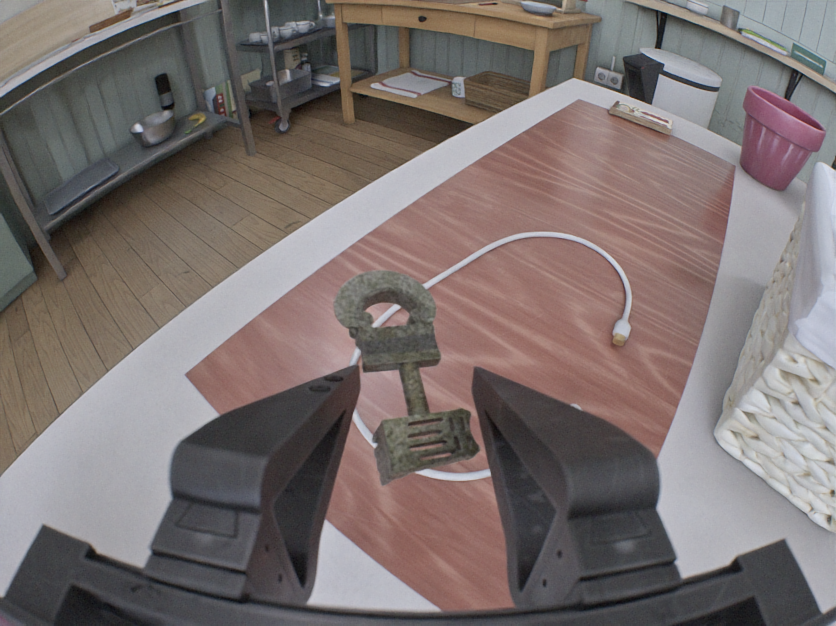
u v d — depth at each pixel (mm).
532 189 420
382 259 346
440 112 1846
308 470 110
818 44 970
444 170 443
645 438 239
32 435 957
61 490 203
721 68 1311
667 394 259
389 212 391
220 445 73
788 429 181
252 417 88
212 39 1933
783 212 434
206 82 2074
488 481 226
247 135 1946
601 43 1614
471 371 275
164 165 2055
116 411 248
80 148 1641
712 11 1250
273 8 2108
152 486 215
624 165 469
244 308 312
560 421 91
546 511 102
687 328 298
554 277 333
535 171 446
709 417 246
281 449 77
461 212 390
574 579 60
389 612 57
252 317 306
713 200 431
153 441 236
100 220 1728
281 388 266
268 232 1584
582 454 74
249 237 1567
